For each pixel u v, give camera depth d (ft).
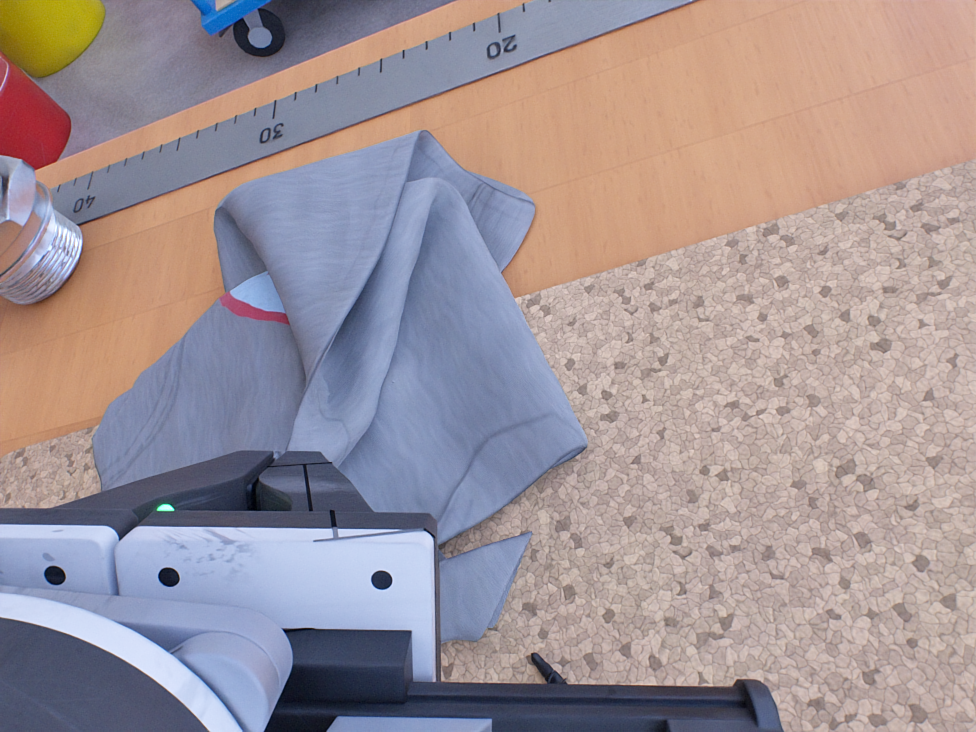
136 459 0.799
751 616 0.526
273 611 0.337
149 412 0.816
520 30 0.893
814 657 0.501
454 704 0.316
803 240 0.633
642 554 0.572
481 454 0.637
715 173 0.707
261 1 5.691
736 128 0.720
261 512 0.359
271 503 0.494
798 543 0.535
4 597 0.252
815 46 0.726
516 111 0.843
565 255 0.732
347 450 0.636
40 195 0.975
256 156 0.985
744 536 0.550
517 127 0.832
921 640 0.483
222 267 0.833
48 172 1.180
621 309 0.671
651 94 0.779
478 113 0.865
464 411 0.656
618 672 0.543
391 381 0.689
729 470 0.575
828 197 0.652
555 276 0.726
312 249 0.711
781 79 0.724
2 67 6.413
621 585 0.569
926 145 0.638
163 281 0.953
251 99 1.053
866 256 0.606
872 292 0.592
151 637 0.275
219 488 0.498
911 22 0.696
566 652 0.563
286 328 0.747
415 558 0.330
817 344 0.591
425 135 0.826
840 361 0.578
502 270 0.749
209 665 0.261
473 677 0.581
